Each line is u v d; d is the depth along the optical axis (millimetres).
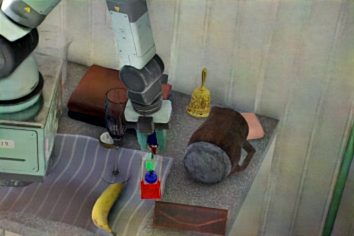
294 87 2300
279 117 2377
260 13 2201
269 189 2548
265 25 2217
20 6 1785
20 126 1936
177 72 2409
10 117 1940
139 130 1935
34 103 1979
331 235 2570
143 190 2129
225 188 2160
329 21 2146
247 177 2196
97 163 2196
